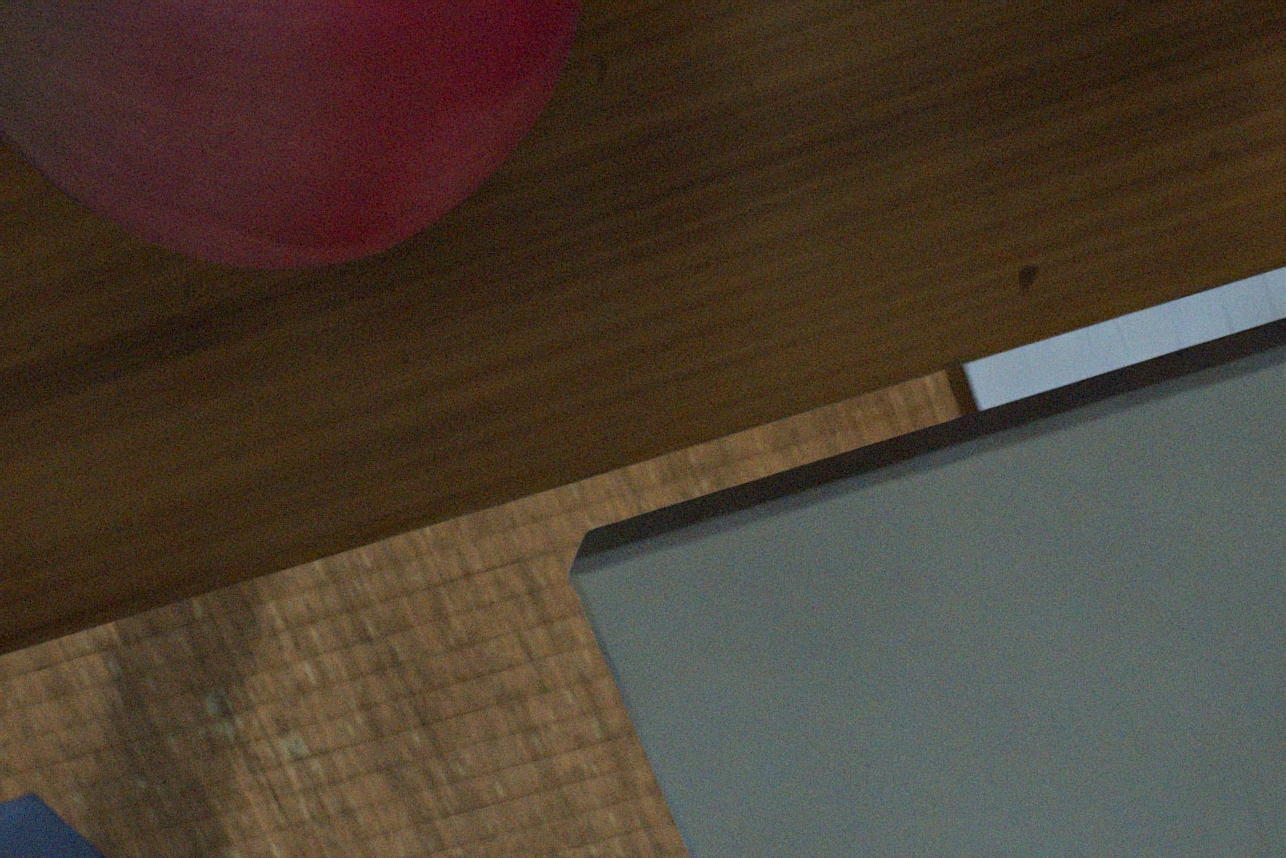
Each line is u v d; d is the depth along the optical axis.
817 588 0.339
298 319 0.310
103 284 0.312
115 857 1.190
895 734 0.345
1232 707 0.336
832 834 0.352
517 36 0.238
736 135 0.294
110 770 1.173
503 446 0.312
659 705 0.348
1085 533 0.330
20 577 0.329
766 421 0.307
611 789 1.139
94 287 0.312
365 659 1.133
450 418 0.312
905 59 0.288
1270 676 0.334
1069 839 0.347
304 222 0.243
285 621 1.132
